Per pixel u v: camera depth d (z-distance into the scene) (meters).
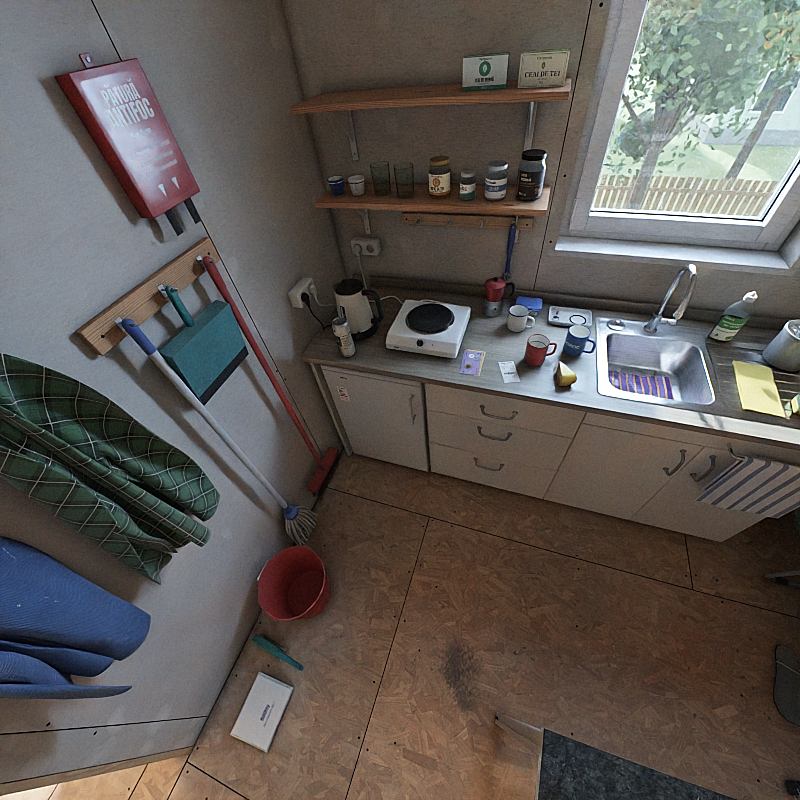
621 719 1.285
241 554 1.436
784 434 1.035
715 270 1.263
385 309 1.652
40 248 0.659
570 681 1.376
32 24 0.578
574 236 1.453
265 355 1.354
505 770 1.230
